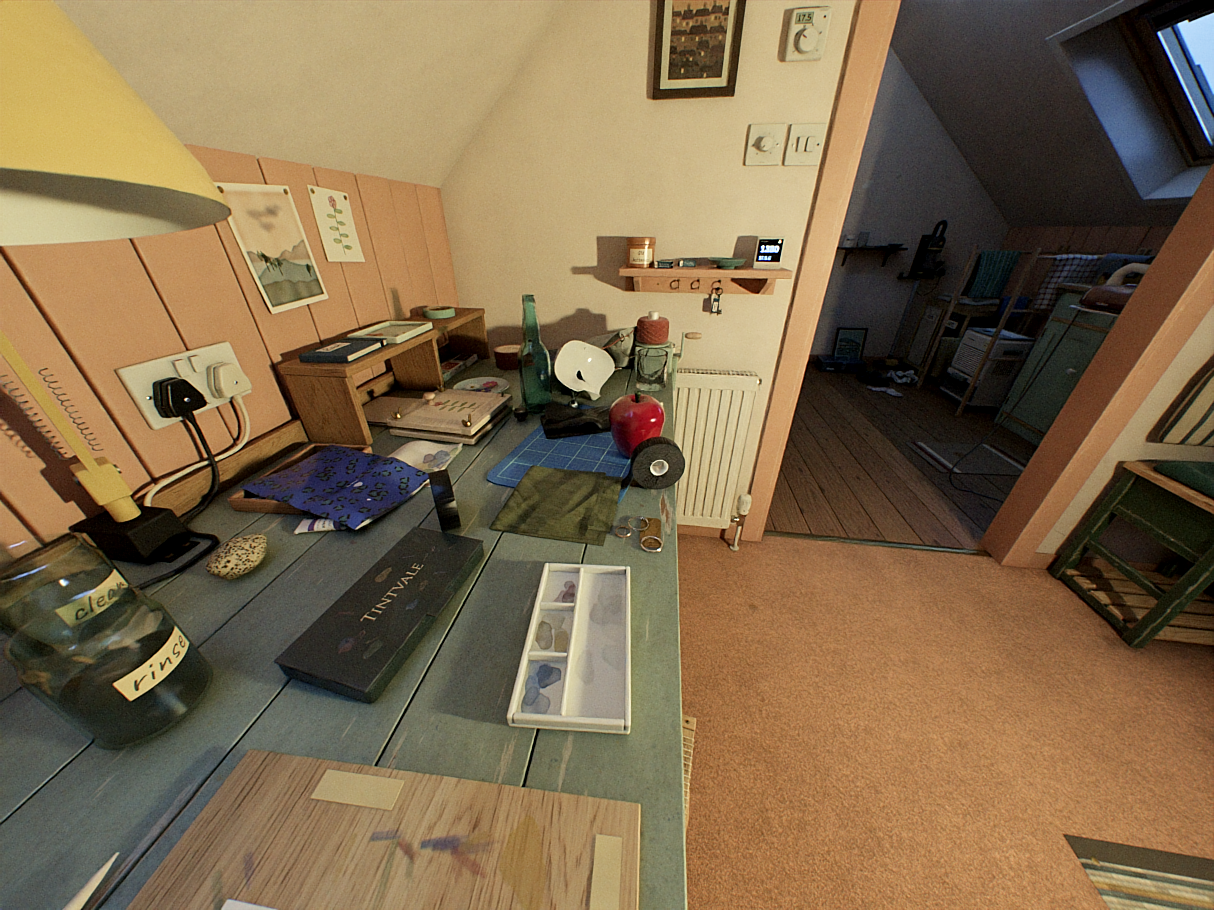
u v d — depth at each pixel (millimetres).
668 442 613
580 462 715
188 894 247
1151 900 782
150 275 551
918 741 1027
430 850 264
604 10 976
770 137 1025
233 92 573
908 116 3009
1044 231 2938
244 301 674
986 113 2616
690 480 1479
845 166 1042
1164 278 1114
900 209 3286
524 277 1310
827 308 3713
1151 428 1255
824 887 800
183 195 193
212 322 628
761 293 1196
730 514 1534
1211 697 1124
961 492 1995
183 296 588
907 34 2655
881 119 3038
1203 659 1223
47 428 465
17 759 317
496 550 523
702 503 1528
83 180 188
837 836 867
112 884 257
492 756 319
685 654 1237
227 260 643
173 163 142
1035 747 1016
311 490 600
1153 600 1347
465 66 893
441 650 399
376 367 1001
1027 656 1231
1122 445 1293
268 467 705
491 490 643
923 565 1563
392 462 660
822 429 2620
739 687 1148
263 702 356
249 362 689
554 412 858
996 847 852
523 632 417
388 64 735
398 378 1028
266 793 291
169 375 569
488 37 878
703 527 1688
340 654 370
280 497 581
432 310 1125
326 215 821
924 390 3249
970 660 1220
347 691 351
